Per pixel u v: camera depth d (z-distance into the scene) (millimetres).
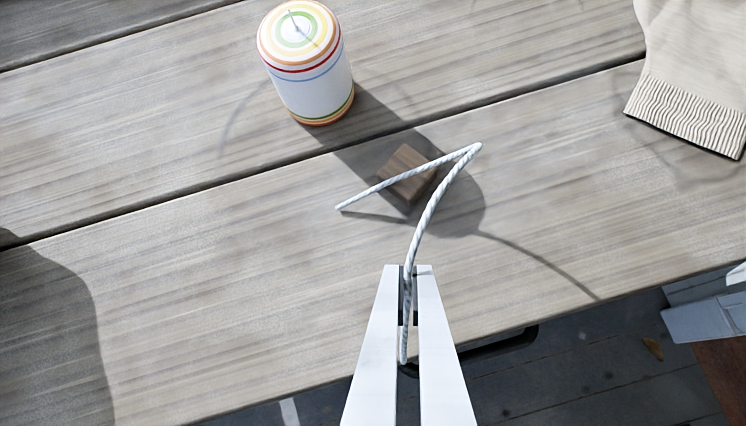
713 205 309
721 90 329
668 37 341
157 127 368
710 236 304
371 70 365
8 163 371
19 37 408
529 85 349
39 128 378
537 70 351
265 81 371
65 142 372
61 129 376
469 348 1037
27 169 368
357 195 324
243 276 325
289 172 346
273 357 307
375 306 192
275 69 293
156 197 350
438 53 364
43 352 323
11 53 404
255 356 309
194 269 330
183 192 351
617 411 973
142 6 406
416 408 1011
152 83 381
